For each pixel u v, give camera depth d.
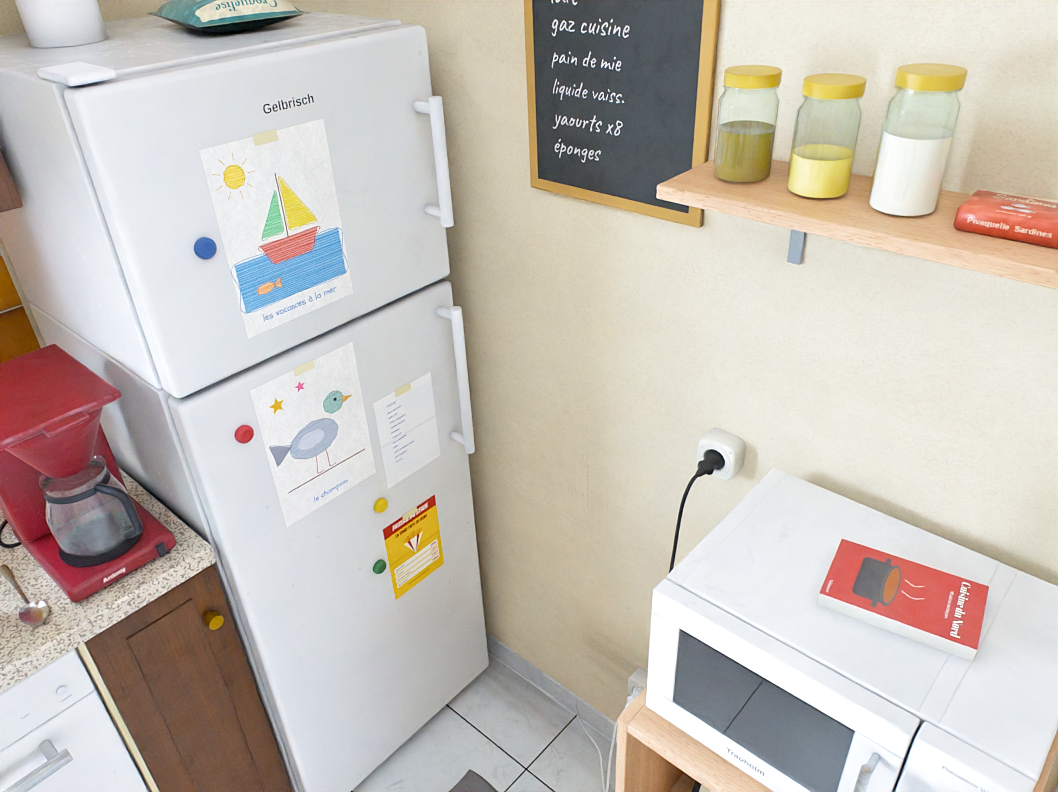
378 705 1.870
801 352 1.189
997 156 0.908
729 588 1.048
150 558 1.348
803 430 1.247
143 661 1.383
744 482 1.375
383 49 1.277
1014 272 0.782
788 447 1.280
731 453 1.313
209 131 1.111
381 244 1.409
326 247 1.324
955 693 0.903
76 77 0.975
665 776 1.413
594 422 1.569
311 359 1.379
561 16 1.201
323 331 1.380
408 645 1.879
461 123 1.459
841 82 0.884
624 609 1.772
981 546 1.129
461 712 2.128
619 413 1.510
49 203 1.216
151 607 1.362
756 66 0.975
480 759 2.011
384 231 1.405
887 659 0.945
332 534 1.563
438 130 1.343
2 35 1.432
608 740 2.041
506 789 1.942
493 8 1.297
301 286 1.313
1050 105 0.854
